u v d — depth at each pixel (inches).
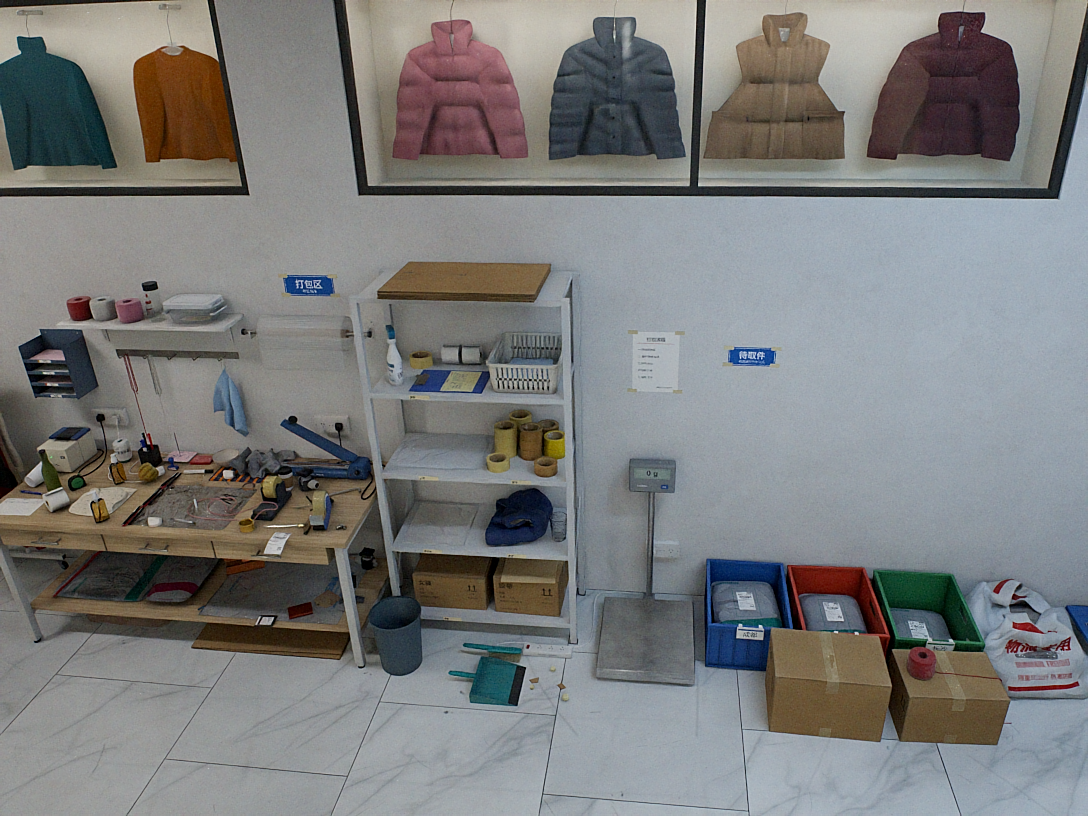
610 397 151.43
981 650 140.38
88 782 129.94
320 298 149.46
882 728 132.70
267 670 151.95
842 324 140.23
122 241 149.04
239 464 158.43
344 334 146.29
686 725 138.39
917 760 130.71
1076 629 156.88
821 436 149.92
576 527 165.01
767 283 138.63
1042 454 146.39
